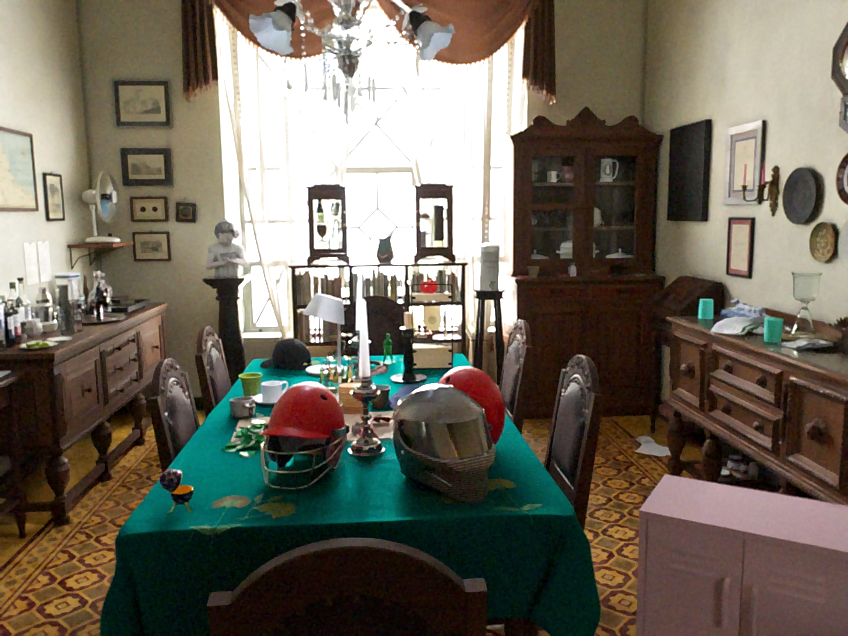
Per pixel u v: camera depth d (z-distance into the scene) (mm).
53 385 3364
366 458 2169
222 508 1809
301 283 4963
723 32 4241
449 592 1110
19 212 4144
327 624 1109
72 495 3578
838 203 3245
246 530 1678
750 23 3945
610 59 5405
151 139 5217
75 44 5009
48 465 3409
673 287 4655
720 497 2303
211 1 4979
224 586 1685
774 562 2029
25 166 4199
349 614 1108
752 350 3031
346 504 1826
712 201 4421
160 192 5272
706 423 3485
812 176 3381
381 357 3687
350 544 1079
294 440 2140
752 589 2039
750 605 2077
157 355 5008
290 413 1951
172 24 5121
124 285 5343
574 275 5153
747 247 4010
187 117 5216
